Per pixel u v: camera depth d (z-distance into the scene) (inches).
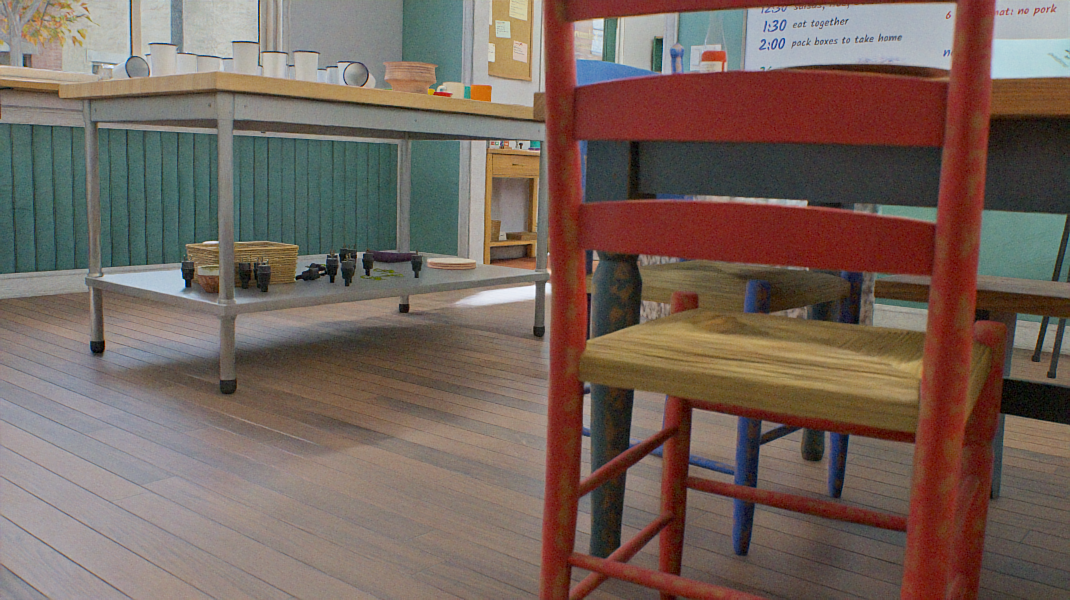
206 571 56.61
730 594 36.63
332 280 119.33
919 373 35.13
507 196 263.27
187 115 100.57
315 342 131.12
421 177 226.43
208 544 60.64
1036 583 58.54
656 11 33.60
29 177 162.44
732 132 33.25
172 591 53.76
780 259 33.51
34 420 87.47
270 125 135.30
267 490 71.16
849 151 45.89
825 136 31.80
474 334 141.75
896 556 62.36
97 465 75.41
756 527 66.95
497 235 242.65
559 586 40.12
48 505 66.23
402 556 59.96
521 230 269.68
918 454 32.61
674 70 79.58
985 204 42.14
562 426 39.51
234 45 99.83
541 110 54.68
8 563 56.45
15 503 66.32
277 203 203.51
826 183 46.77
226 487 71.46
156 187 181.25
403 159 156.65
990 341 44.09
